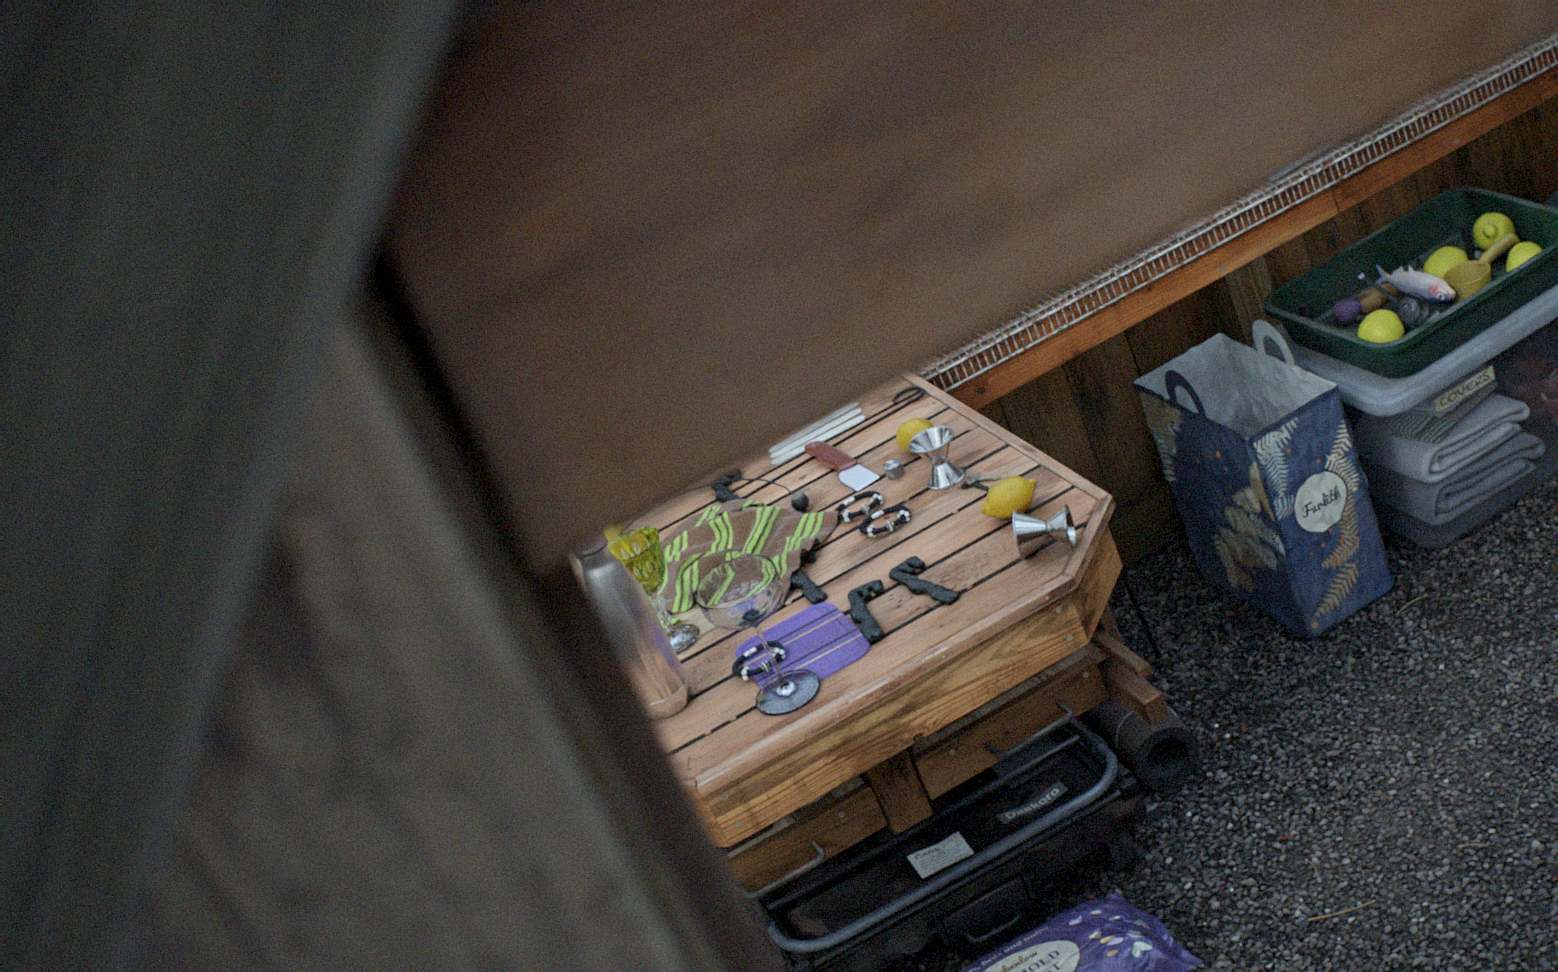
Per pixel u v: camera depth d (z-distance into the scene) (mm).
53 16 247
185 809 282
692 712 2712
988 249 320
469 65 286
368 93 263
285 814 287
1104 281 3400
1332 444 3683
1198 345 4191
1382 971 3018
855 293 315
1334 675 3678
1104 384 4145
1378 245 4049
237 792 284
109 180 255
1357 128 335
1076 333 3407
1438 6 334
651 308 305
